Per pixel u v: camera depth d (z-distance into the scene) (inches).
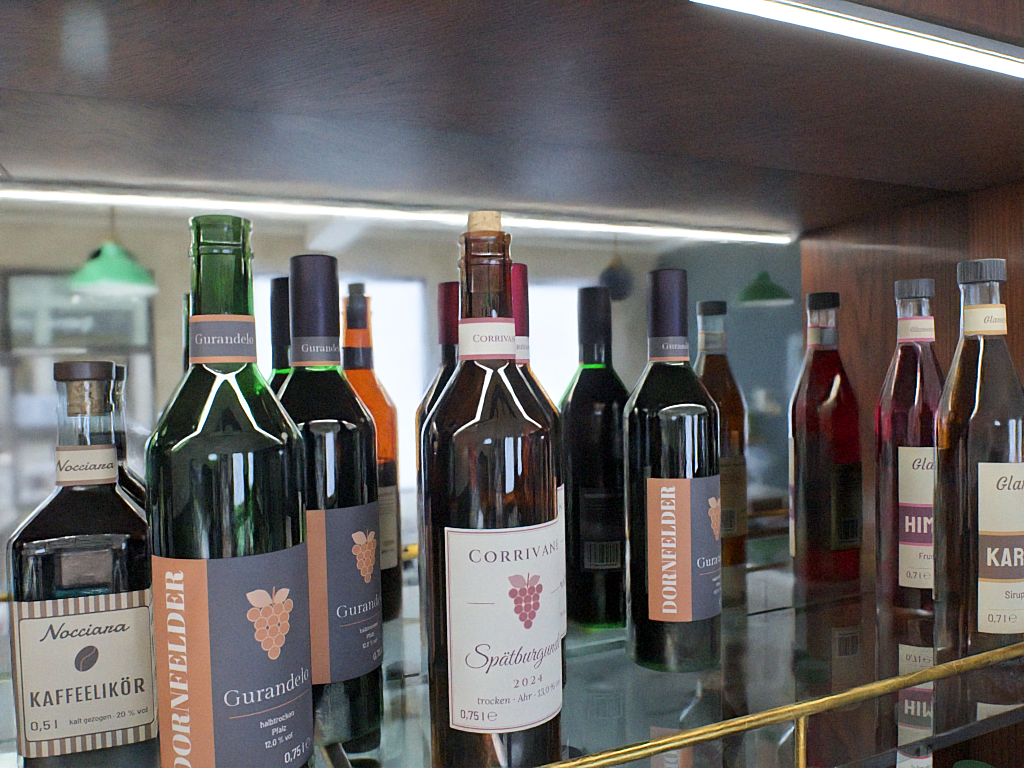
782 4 14.70
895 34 15.96
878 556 29.22
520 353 21.26
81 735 16.17
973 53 16.93
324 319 19.09
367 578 18.98
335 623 18.38
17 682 15.90
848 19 15.39
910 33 16.07
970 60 17.32
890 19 15.70
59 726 16.01
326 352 19.13
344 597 18.48
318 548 18.25
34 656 15.86
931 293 27.41
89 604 16.23
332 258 19.29
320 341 19.06
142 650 16.69
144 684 16.71
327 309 19.14
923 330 27.40
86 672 16.21
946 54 16.99
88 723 16.22
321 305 19.05
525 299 21.39
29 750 15.86
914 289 27.43
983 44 16.86
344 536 18.49
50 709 15.95
